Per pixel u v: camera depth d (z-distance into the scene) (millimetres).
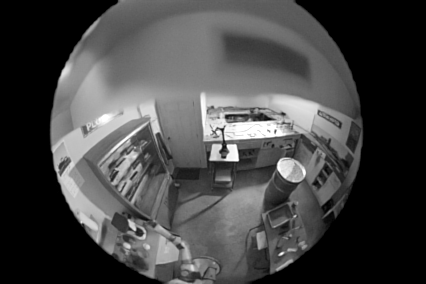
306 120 2051
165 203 1224
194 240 946
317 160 1205
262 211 1310
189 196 1887
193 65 163
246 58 152
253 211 1373
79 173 233
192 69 166
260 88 176
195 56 154
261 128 2390
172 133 2290
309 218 542
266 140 2018
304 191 1258
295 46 105
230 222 1258
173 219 1338
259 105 4664
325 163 940
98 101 183
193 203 1721
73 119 209
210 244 866
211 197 1846
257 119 4453
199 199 1813
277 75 153
